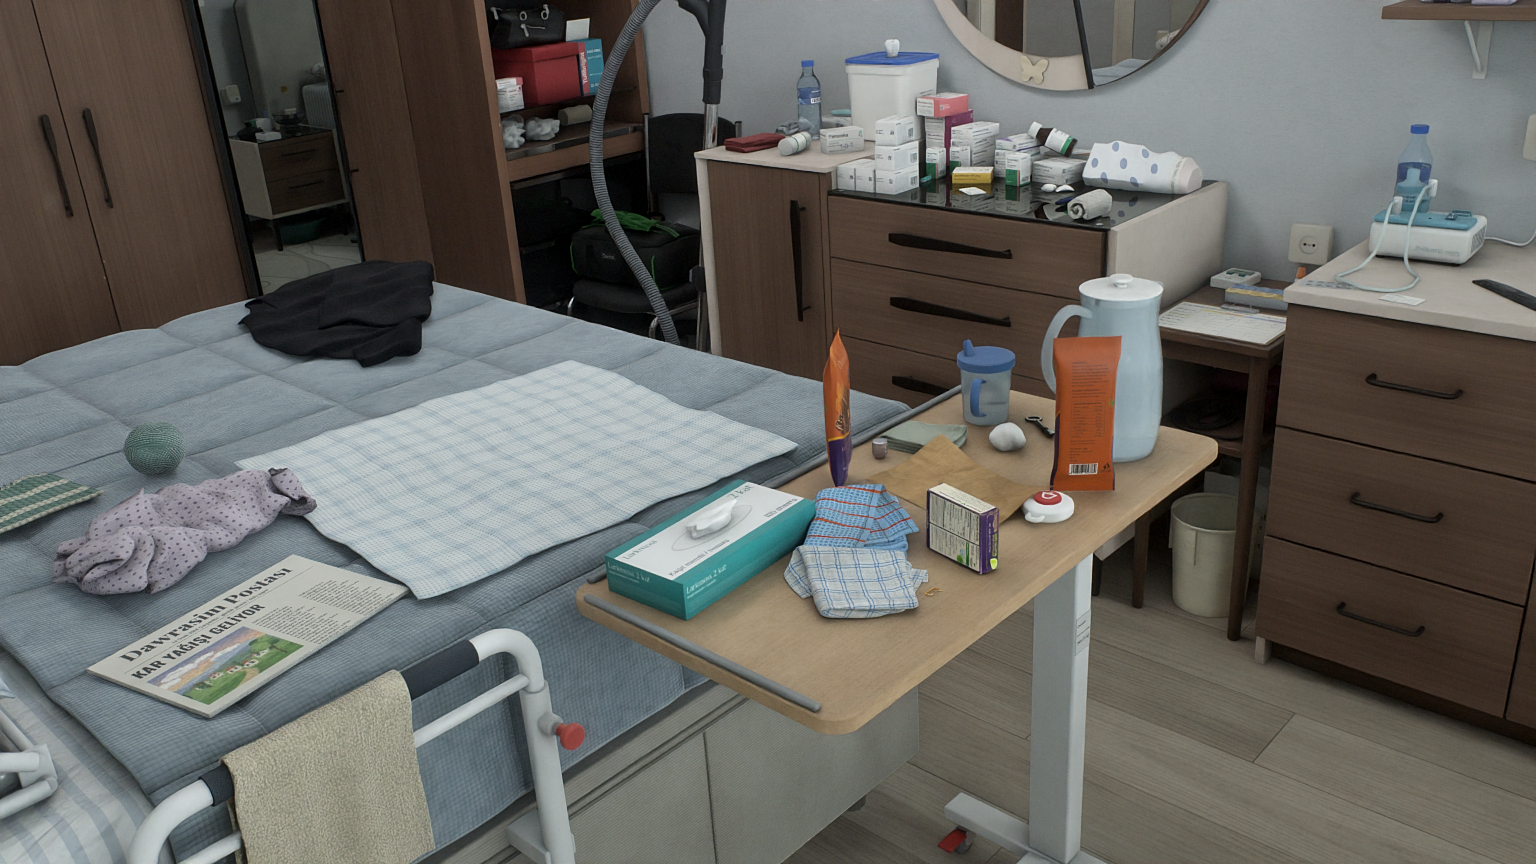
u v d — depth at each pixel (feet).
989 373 5.559
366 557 5.253
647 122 12.893
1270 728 7.859
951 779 7.605
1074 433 4.874
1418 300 7.076
